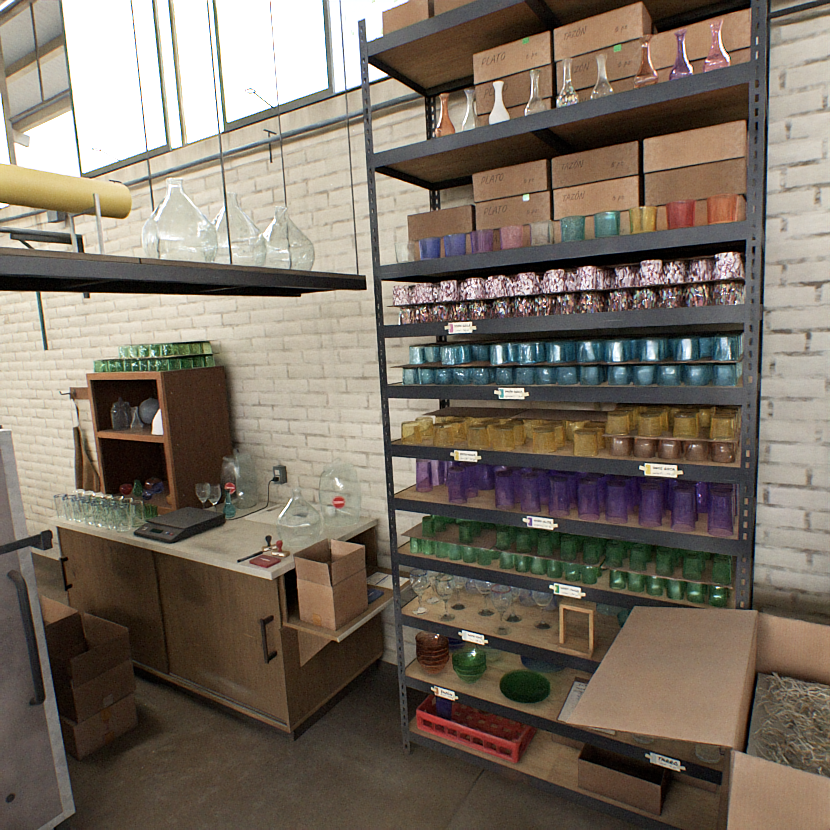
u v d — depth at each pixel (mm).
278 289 2483
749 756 1166
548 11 2041
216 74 3569
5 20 4687
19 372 5292
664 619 1796
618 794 2230
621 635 1755
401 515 3274
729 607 1936
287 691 2740
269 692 2839
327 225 3227
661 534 1970
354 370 3281
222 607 2927
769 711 1536
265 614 2762
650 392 1918
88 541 3479
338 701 3135
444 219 2410
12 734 2092
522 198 2227
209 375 3640
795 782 1110
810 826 1058
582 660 2192
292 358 3511
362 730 2906
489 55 2200
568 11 2077
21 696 2116
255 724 2991
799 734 1419
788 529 2287
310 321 3395
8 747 2082
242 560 2750
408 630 3374
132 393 4021
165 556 3118
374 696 3175
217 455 3713
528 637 2364
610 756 2446
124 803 2507
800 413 2203
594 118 1995
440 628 2516
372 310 3154
